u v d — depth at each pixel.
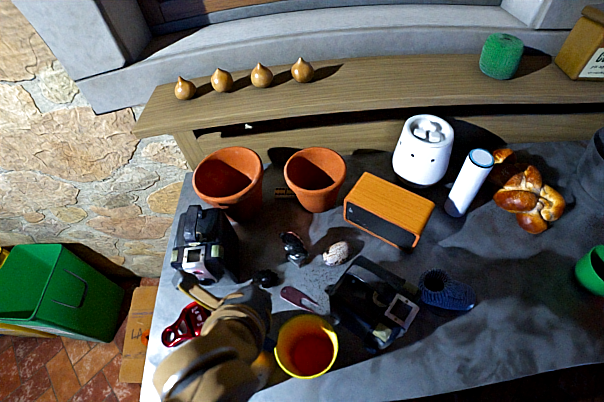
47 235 1.107
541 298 0.447
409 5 0.605
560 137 0.656
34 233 1.082
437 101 0.465
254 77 0.488
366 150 0.689
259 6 0.606
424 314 0.464
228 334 0.222
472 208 0.576
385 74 0.507
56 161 0.750
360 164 0.677
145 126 0.487
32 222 1.012
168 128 0.487
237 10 0.610
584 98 0.447
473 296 0.452
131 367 1.185
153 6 0.577
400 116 0.617
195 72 0.579
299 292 0.509
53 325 0.974
